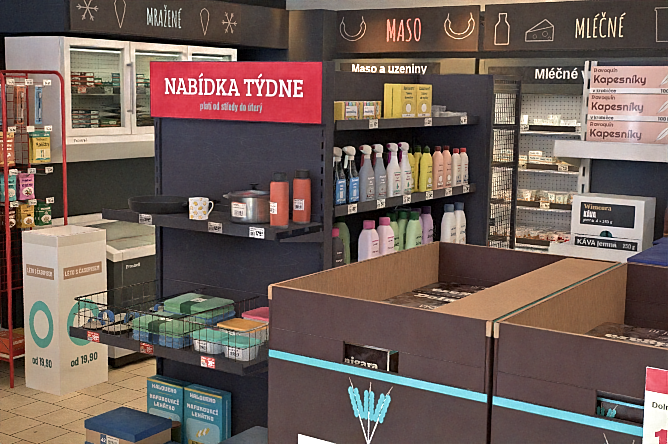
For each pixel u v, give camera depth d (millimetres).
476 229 5136
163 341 3766
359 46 7470
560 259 1892
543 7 6612
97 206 6828
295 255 3966
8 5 6021
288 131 3919
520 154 7456
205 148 4179
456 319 1372
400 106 4404
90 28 5895
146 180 7211
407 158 4523
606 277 1719
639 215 2479
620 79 2468
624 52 7069
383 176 4333
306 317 1522
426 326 1401
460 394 1380
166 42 6928
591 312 1666
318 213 3860
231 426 4266
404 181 4503
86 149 6191
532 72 6663
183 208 4079
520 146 7449
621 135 2482
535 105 7346
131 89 6293
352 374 1483
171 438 4207
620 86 2470
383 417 1460
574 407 1285
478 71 6947
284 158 3945
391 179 4410
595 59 6410
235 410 4243
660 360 1214
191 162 4234
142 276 5992
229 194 3828
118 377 5797
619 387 1248
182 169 4268
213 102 4073
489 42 6861
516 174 5376
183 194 4281
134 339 3864
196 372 4352
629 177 2693
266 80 3903
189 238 4289
